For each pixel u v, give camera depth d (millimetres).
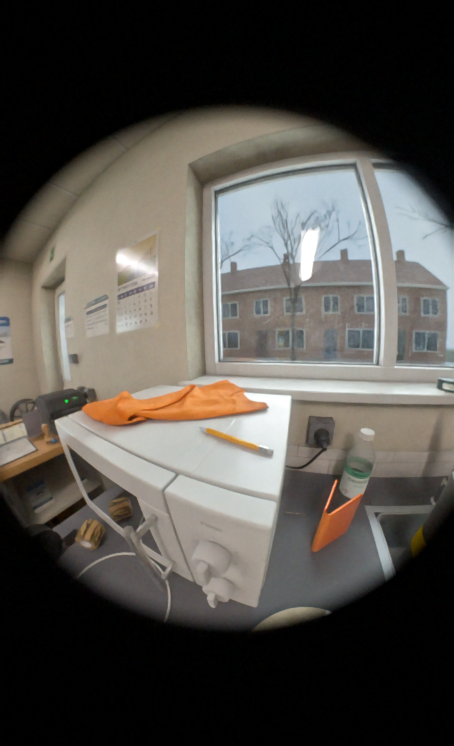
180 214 510
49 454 438
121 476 172
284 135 337
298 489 404
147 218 568
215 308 670
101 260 716
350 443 426
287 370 588
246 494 143
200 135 415
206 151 425
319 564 204
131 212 598
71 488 581
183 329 575
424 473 326
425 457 324
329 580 171
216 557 116
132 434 245
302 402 465
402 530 249
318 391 419
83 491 285
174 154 471
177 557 173
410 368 426
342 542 236
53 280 1192
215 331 678
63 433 250
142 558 128
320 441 372
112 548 226
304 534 273
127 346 704
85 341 865
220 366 683
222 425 283
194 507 129
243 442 218
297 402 470
